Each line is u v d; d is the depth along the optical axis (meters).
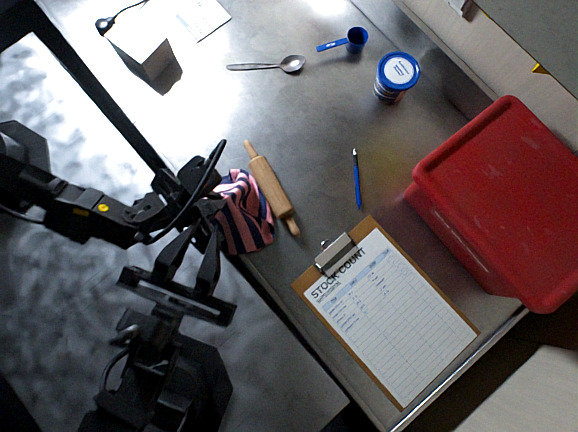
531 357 0.812
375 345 0.795
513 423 0.685
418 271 0.824
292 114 0.898
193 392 0.688
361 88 0.910
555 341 0.801
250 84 0.913
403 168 0.872
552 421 0.627
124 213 0.518
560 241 0.672
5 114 0.881
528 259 0.666
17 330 0.789
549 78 0.689
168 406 0.629
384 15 0.891
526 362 0.810
